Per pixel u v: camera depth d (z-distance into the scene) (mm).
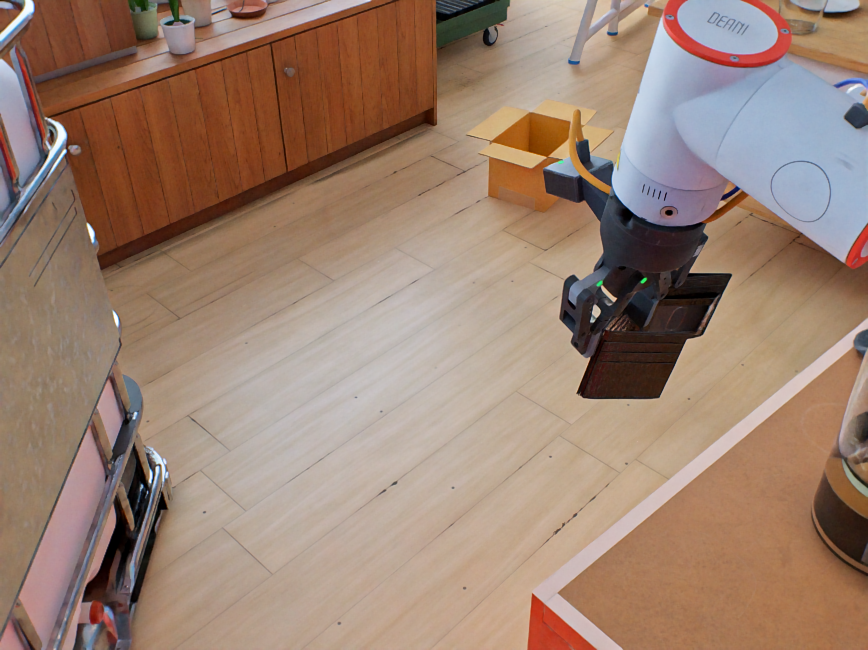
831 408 1105
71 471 1641
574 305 709
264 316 2756
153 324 2729
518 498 2171
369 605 1938
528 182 3189
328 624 1902
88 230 1652
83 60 2732
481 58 4382
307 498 2178
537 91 4065
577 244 3058
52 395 1480
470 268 2950
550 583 908
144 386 2506
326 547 2061
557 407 2422
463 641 1867
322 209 3259
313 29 3116
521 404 2433
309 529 2103
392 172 3475
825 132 512
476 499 2170
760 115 529
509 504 2156
